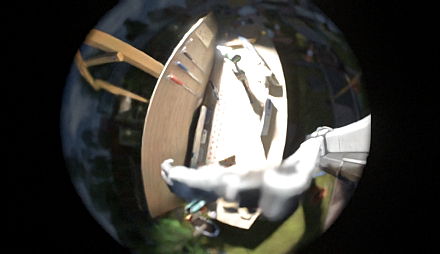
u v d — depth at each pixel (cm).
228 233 92.1
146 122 38.4
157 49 411.1
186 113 64.2
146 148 38.6
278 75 51.7
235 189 9.4
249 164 51.6
